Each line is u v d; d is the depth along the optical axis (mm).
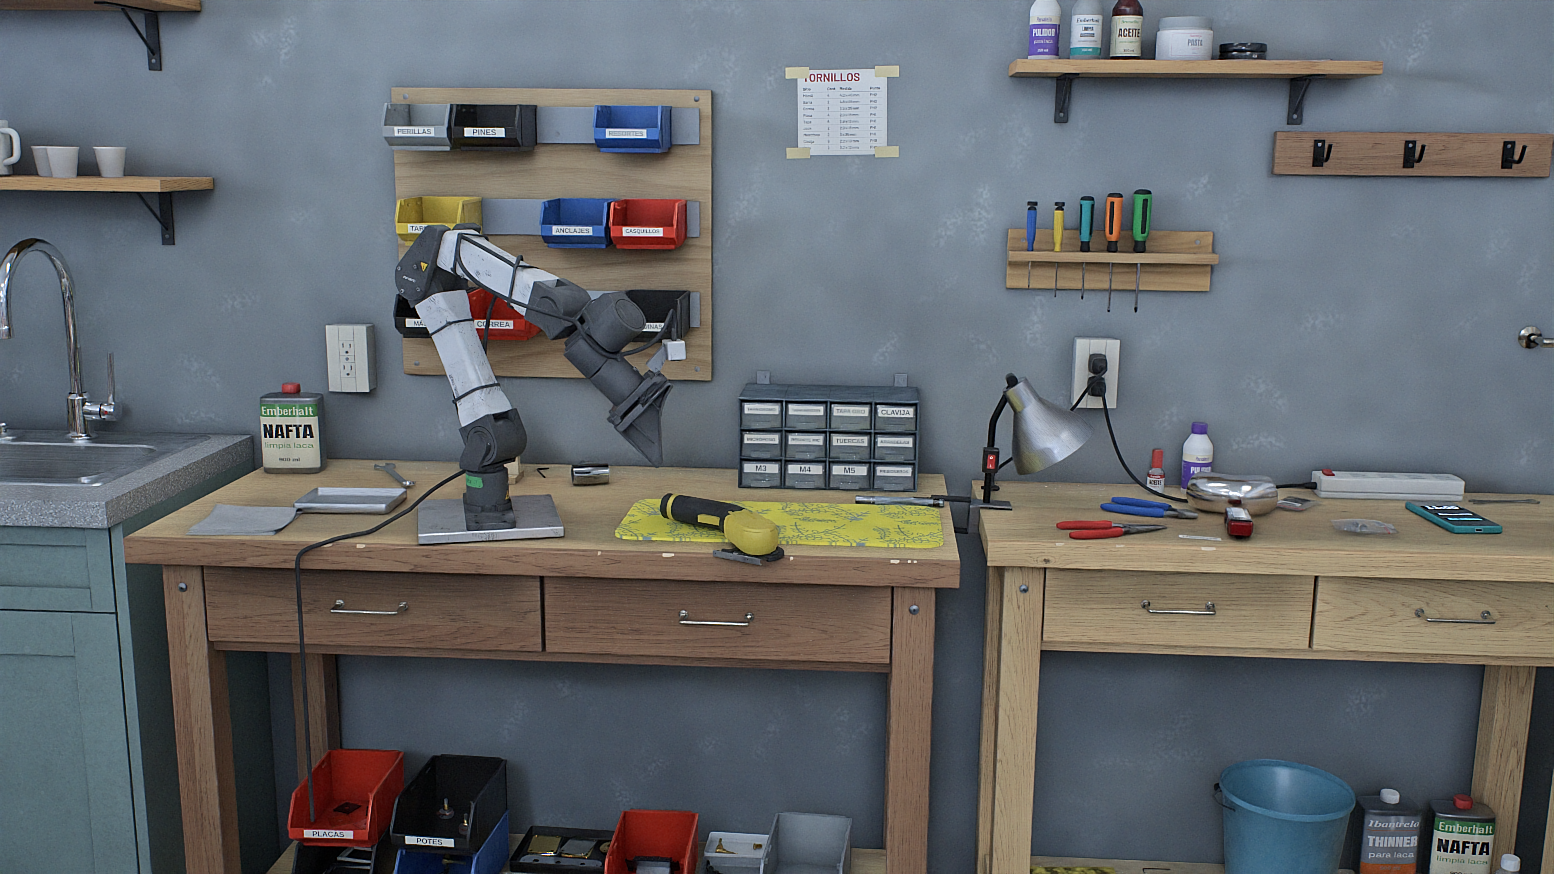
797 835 2486
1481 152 2317
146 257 2529
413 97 2422
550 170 2431
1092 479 2489
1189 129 2361
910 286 2444
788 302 2465
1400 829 2451
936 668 2578
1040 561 2112
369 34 2423
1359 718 2542
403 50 2425
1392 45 2312
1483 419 2422
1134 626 2168
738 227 2445
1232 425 2453
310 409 2433
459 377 2090
